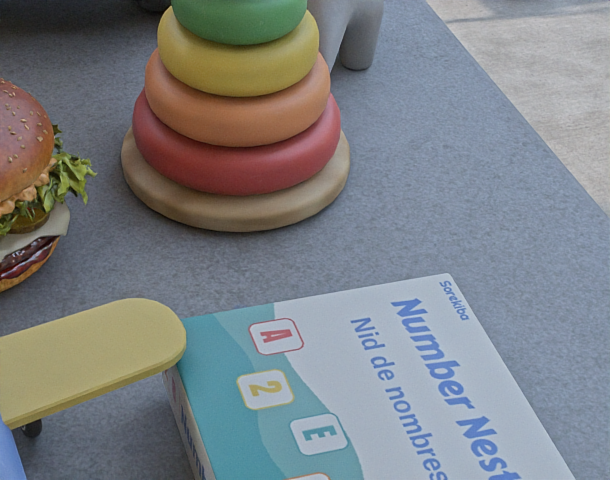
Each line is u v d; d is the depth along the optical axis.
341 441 0.538
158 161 0.704
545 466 0.533
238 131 0.681
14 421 0.525
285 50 0.674
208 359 0.572
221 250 0.699
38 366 0.548
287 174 0.698
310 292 0.676
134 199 0.730
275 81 0.676
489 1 2.465
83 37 0.860
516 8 2.449
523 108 2.190
